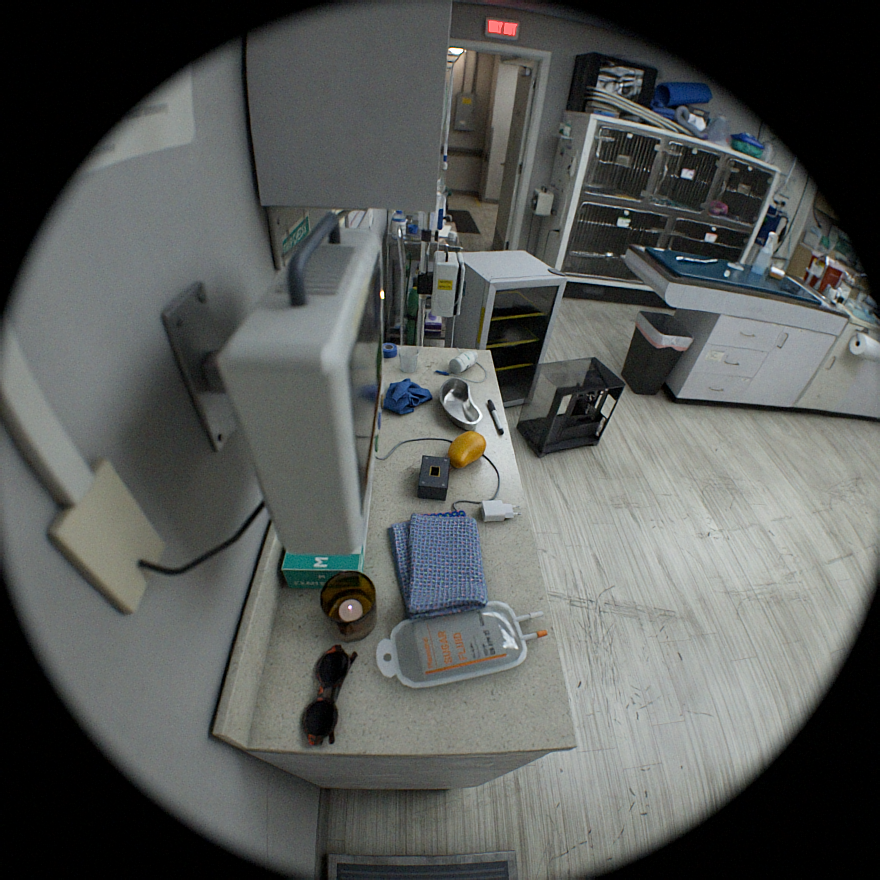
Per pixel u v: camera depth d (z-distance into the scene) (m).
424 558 0.710
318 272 0.349
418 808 1.101
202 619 0.434
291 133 0.469
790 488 2.277
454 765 0.612
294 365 0.256
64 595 0.232
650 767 1.206
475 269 2.053
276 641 0.604
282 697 0.546
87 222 0.233
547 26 2.970
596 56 2.808
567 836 1.053
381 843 1.019
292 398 0.270
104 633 0.271
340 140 0.479
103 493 0.263
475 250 5.033
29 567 0.201
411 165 0.504
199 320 0.397
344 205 0.536
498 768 0.680
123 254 0.279
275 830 0.627
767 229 3.513
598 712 1.343
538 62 3.302
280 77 0.422
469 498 0.851
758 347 2.457
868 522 2.101
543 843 1.038
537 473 2.202
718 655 1.508
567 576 1.749
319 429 0.290
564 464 2.272
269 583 0.604
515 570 0.734
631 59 2.841
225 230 0.448
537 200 3.714
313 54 0.407
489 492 0.868
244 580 0.560
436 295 1.334
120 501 0.282
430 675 0.562
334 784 0.936
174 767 0.344
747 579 1.784
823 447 2.629
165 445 0.361
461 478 0.891
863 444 2.725
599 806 1.119
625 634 1.566
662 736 1.282
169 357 0.360
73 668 0.230
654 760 1.223
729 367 2.568
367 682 0.574
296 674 0.572
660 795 1.135
